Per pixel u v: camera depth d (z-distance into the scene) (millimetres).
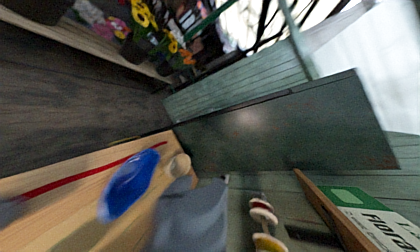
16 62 611
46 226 204
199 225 62
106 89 1084
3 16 422
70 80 861
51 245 200
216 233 62
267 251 221
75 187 252
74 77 893
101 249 246
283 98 436
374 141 363
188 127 681
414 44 448
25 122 605
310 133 430
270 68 1060
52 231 206
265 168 543
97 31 1036
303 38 885
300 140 450
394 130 629
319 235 273
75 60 953
